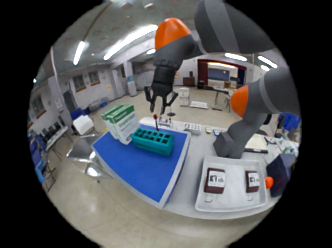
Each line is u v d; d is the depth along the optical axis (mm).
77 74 2659
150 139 266
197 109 2693
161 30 113
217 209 149
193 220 390
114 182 858
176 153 262
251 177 184
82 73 3031
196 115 2330
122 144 321
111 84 6119
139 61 7719
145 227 345
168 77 210
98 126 2484
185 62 6966
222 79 6288
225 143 344
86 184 680
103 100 5732
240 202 128
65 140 1818
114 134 334
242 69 3480
